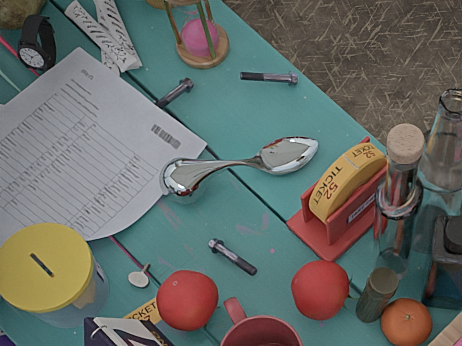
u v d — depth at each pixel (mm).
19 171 967
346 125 984
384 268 838
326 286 847
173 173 909
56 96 998
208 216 947
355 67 1868
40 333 904
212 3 1041
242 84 1004
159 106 969
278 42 1891
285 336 853
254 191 961
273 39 1894
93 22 1016
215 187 959
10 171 967
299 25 1905
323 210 862
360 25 1904
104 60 1008
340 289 854
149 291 918
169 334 902
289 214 947
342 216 877
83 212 950
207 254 932
